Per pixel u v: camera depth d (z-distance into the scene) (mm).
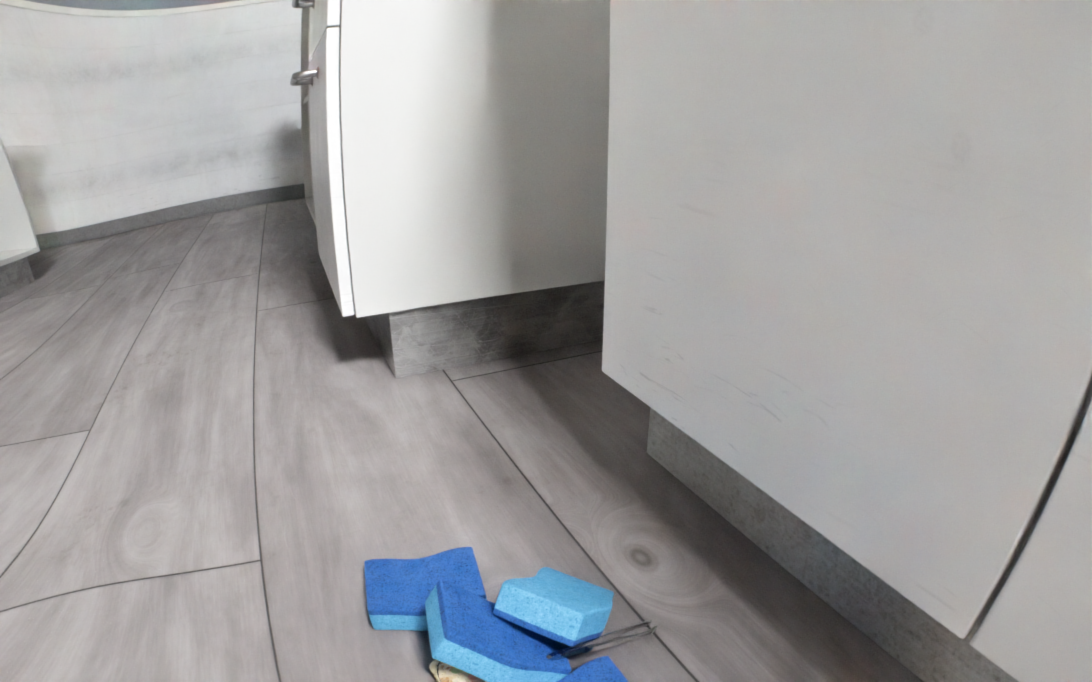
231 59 2424
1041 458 215
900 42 246
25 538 458
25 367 872
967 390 256
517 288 916
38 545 451
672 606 471
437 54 728
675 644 430
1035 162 197
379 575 462
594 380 886
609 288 577
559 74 819
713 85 391
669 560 526
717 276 432
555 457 692
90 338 1029
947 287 260
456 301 876
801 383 372
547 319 973
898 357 298
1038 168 196
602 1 802
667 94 439
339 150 719
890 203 284
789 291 369
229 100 2508
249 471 634
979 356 247
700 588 490
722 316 435
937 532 280
